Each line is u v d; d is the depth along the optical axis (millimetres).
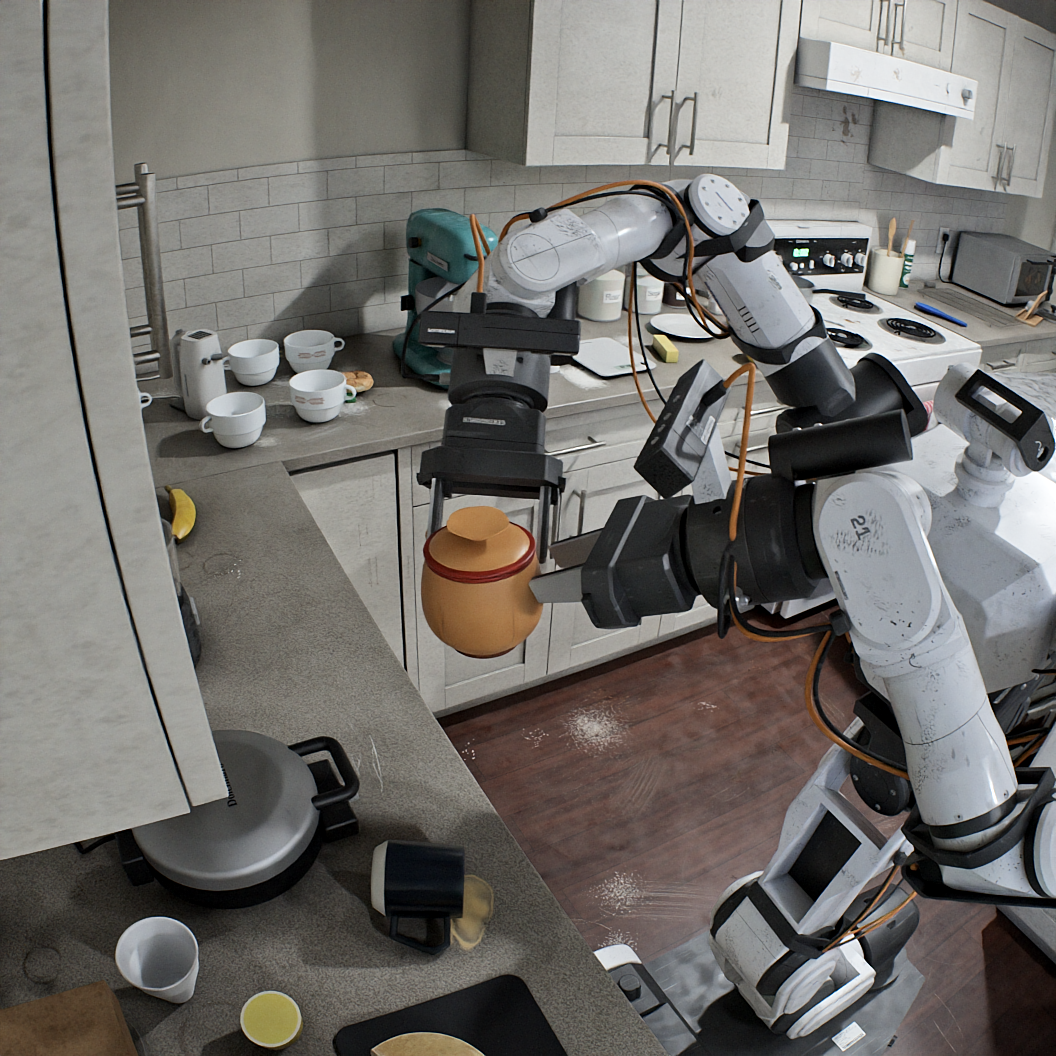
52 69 182
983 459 708
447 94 1982
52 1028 527
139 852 761
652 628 2465
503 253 723
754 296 888
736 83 1990
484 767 2171
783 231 2637
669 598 584
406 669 2080
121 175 1695
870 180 2816
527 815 2041
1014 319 2898
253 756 855
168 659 296
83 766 297
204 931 760
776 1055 1325
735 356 2206
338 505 1749
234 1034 665
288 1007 660
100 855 820
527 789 2114
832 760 1036
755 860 1929
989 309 2970
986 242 3020
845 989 1283
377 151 1979
